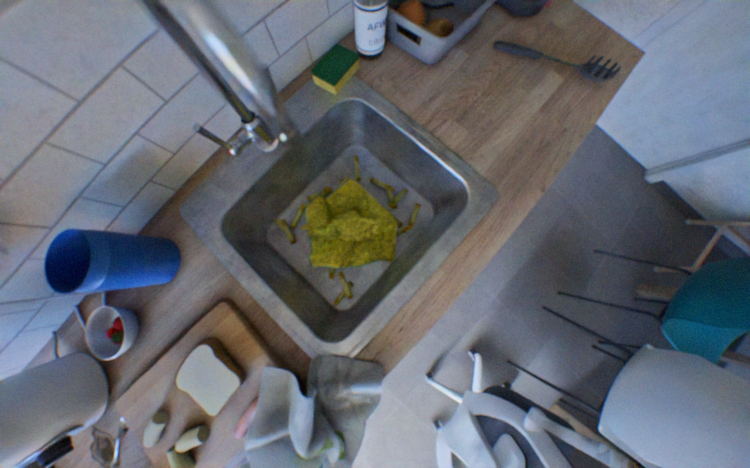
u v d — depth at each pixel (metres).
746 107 0.839
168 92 0.292
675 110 1.000
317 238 0.557
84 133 0.242
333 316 0.498
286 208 0.589
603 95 0.430
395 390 1.188
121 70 0.231
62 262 0.273
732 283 0.617
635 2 0.822
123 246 0.300
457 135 0.425
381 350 0.373
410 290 0.382
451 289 0.384
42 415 0.275
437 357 1.206
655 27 0.826
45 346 0.391
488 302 1.239
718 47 0.786
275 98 0.151
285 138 0.192
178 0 0.091
